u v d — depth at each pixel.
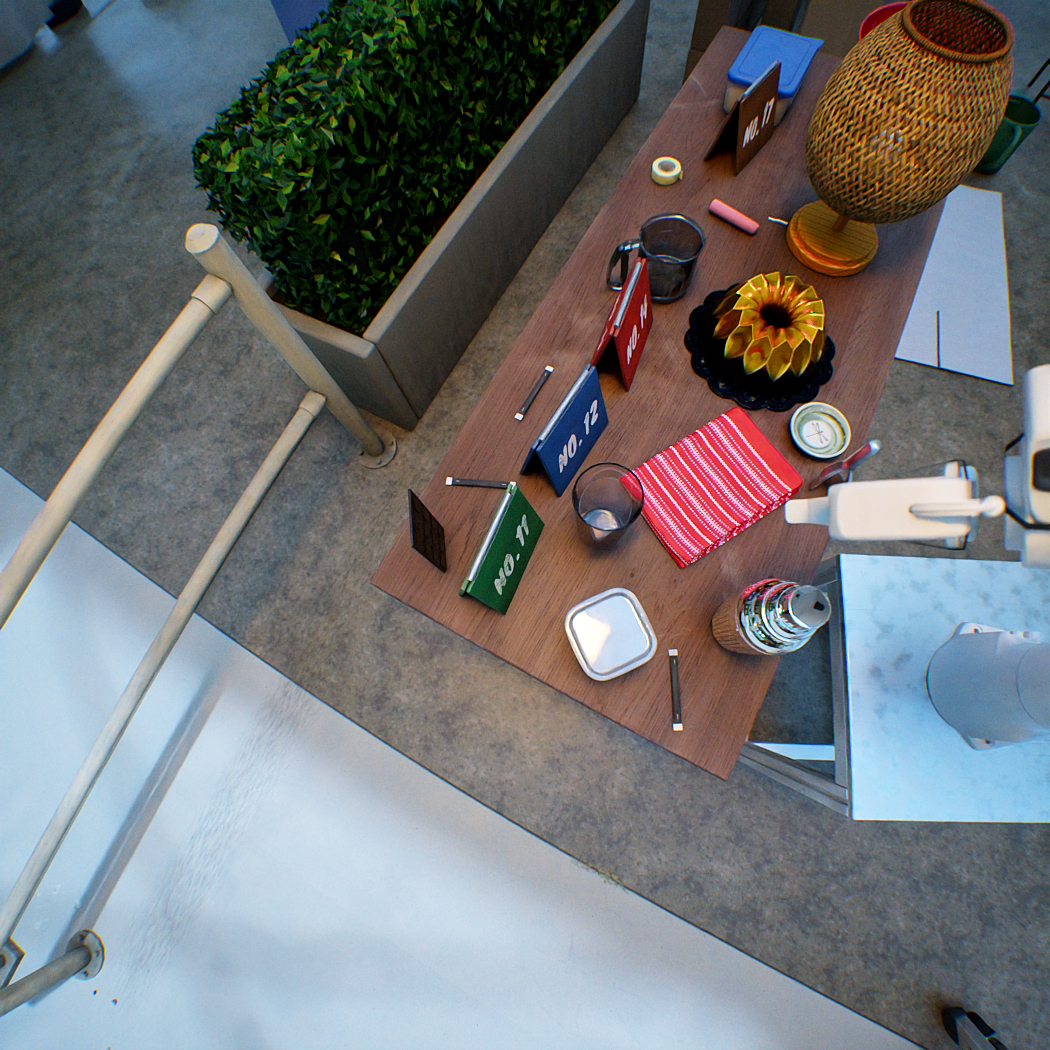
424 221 1.305
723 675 0.687
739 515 0.724
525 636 0.723
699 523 0.732
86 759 1.024
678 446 0.760
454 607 0.741
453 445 0.806
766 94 0.827
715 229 0.876
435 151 1.194
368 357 1.209
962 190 1.678
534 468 0.785
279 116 0.911
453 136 1.215
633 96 1.864
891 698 0.682
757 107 0.828
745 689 0.680
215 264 0.789
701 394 0.795
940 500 0.262
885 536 0.281
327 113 0.879
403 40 0.927
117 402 0.768
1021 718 0.550
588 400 0.700
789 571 0.715
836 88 0.604
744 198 0.891
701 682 0.687
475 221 1.334
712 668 0.691
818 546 0.720
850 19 1.449
